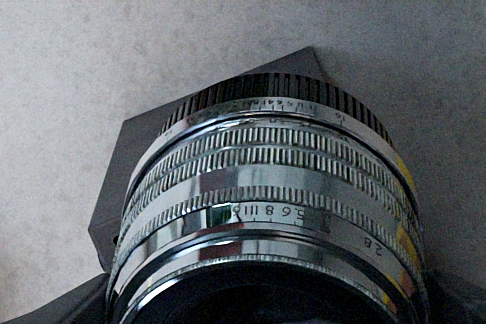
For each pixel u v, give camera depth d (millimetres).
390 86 358
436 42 353
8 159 380
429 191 366
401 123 361
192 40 362
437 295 168
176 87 367
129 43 364
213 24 359
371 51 356
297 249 150
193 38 361
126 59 366
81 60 368
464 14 349
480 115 357
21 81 372
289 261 148
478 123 358
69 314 152
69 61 368
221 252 151
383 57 356
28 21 366
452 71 355
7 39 369
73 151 377
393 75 357
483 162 362
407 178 176
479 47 352
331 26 355
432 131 361
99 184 379
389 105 360
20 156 380
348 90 360
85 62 368
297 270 148
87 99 371
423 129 361
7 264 391
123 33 364
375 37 355
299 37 357
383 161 174
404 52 355
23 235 388
